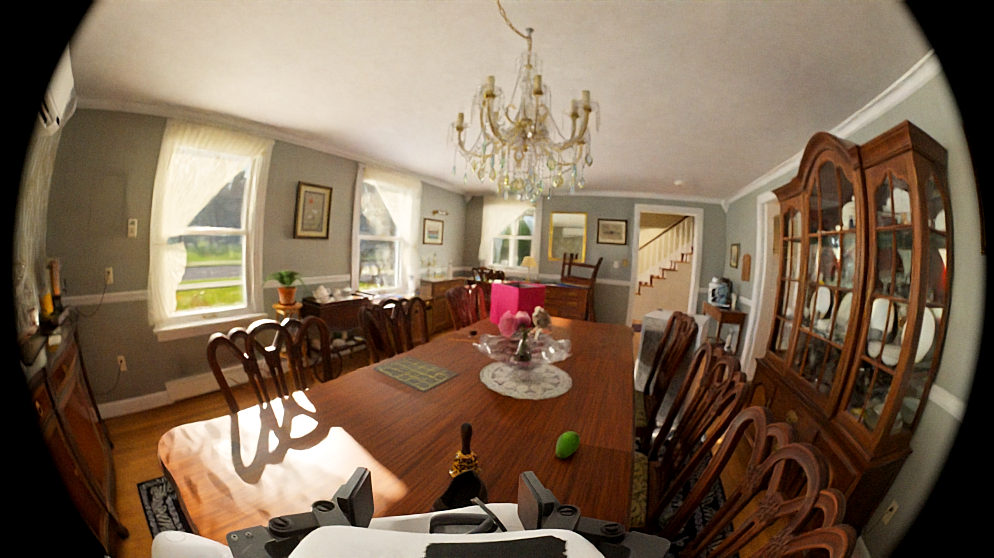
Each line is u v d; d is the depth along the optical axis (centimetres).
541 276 487.0
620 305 437.6
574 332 191.2
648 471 95.7
